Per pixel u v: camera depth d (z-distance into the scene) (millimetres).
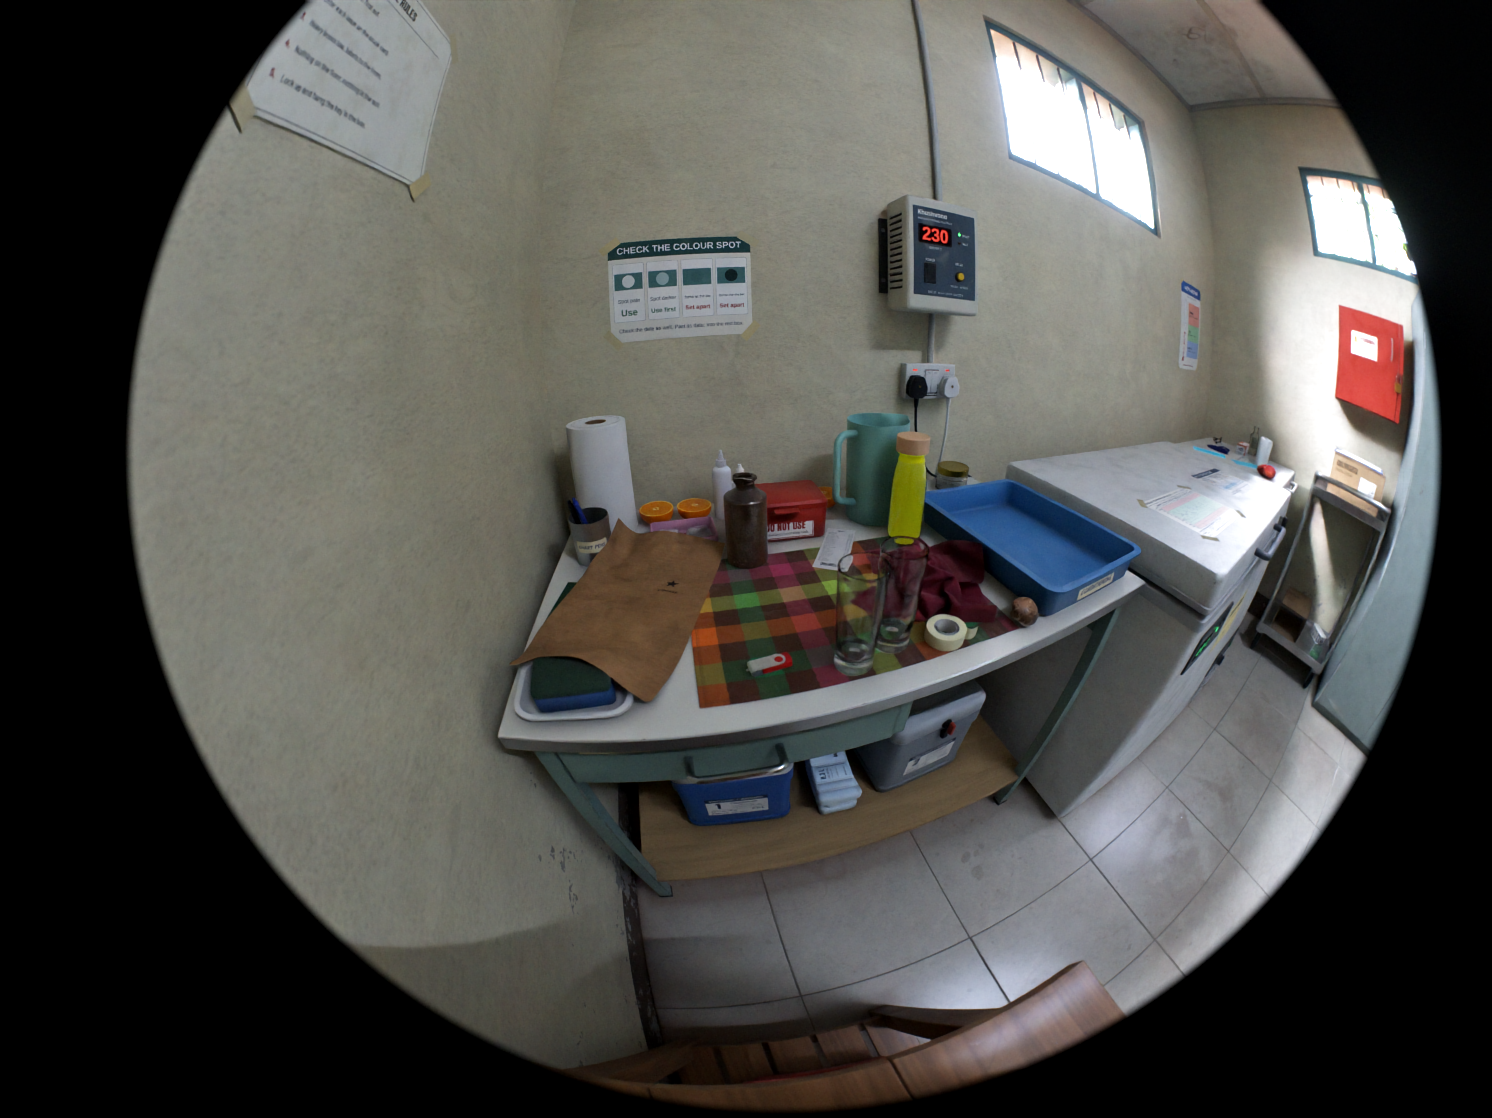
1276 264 841
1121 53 789
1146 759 737
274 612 101
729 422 911
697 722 378
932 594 568
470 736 302
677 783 602
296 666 106
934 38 707
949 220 783
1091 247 1015
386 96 144
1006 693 974
